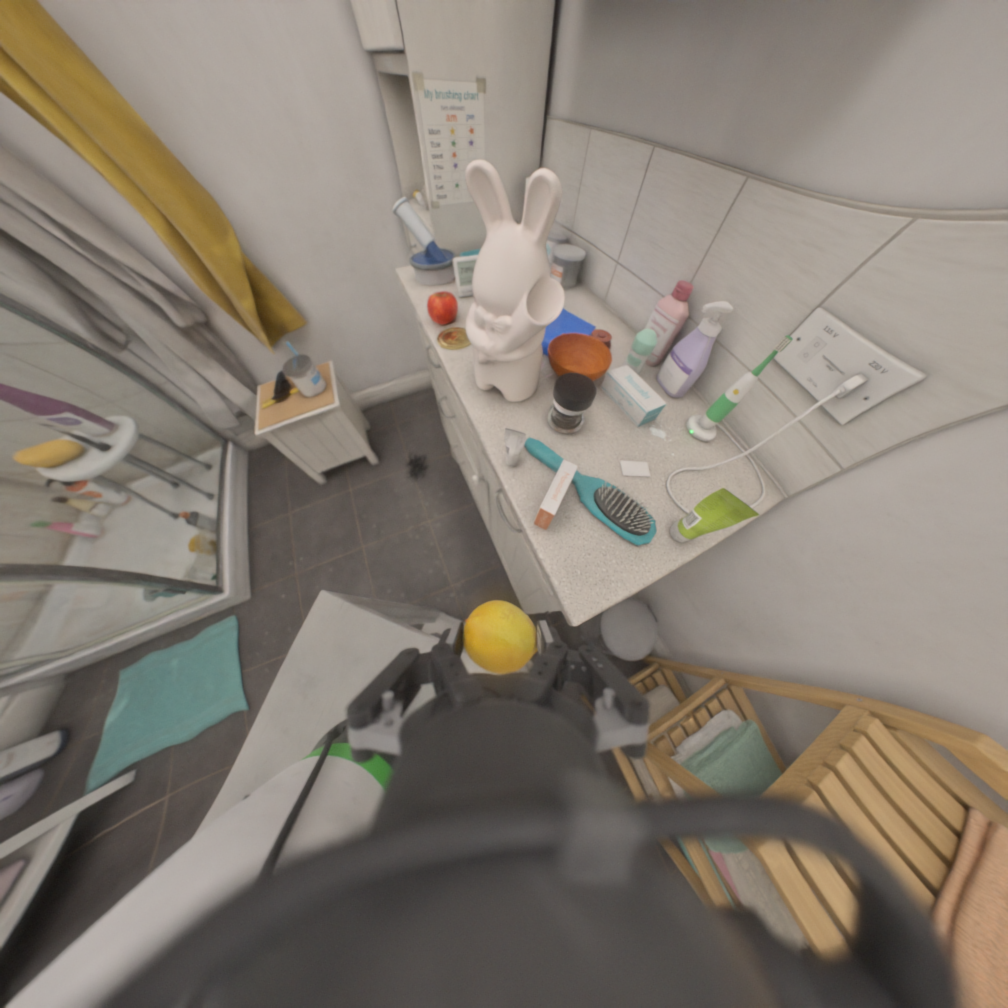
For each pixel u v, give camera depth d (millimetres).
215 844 109
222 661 946
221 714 866
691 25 287
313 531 1215
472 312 356
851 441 300
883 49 211
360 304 1065
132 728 820
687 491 406
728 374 432
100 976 86
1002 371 201
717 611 661
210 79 506
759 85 257
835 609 384
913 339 225
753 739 476
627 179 422
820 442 337
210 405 968
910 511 269
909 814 273
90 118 458
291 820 122
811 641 438
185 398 997
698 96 295
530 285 299
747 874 421
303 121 569
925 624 286
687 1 287
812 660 443
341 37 517
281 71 519
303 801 137
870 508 306
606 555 358
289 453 1068
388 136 647
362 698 110
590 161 466
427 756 63
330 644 322
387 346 1288
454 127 465
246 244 715
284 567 1137
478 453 669
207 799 759
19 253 520
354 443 1202
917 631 294
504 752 60
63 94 447
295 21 496
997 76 189
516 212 671
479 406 460
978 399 210
